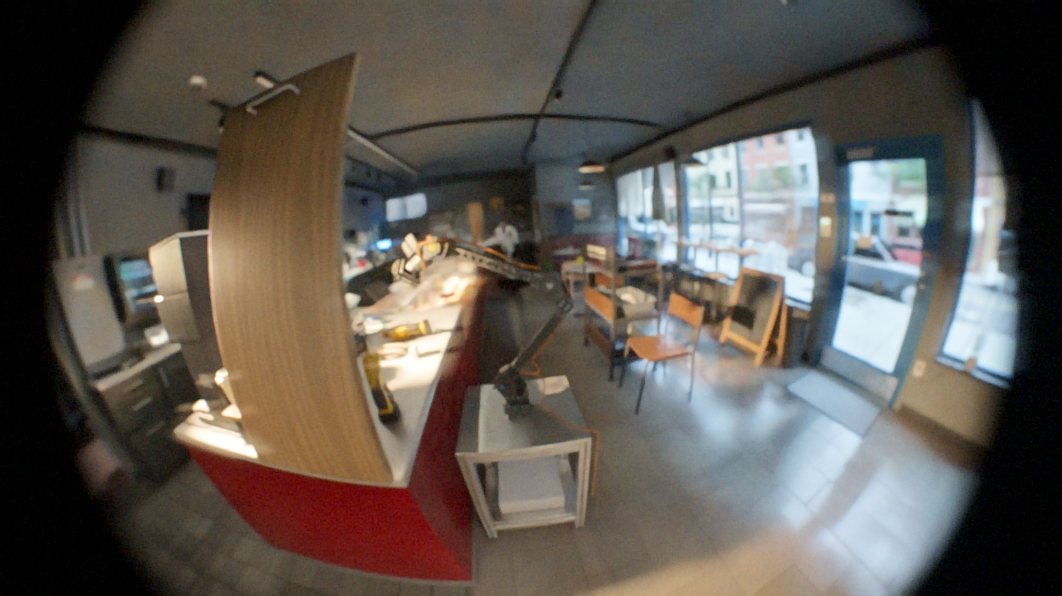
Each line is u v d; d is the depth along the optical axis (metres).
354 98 1.758
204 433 0.412
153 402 0.638
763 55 1.103
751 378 1.880
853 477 0.617
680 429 1.555
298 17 0.626
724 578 0.537
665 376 2.219
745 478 1.004
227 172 0.341
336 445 0.421
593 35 1.370
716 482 1.058
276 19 0.556
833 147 1.207
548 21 1.221
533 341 0.905
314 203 0.389
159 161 0.793
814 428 1.092
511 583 0.723
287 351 0.398
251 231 0.369
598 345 2.562
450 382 1.193
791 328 1.819
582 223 6.426
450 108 2.533
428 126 2.941
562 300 0.824
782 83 1.363
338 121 0.380
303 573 0.543
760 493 0.870
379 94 1.842
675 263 3.529
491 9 1.060
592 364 2.608
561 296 0.823
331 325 0.409
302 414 0.408
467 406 1.048
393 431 0.632
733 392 1.777
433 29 1.162
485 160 5.275
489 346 3.209
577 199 6.250
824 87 1.047
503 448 0.811
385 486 0.488
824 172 1.386
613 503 1.113
